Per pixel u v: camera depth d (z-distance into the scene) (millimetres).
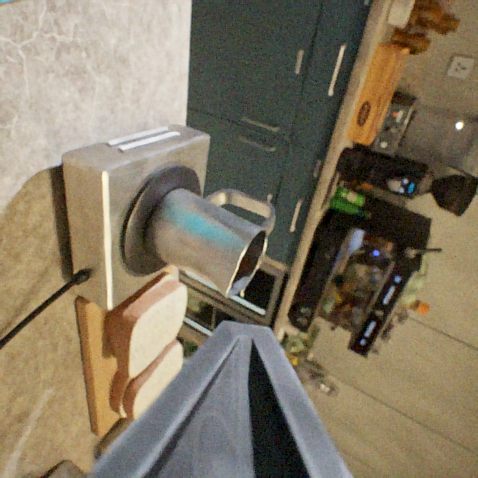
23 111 238
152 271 354
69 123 273
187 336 2583
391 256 1640
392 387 2676
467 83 1598
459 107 1655
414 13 1279
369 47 1173
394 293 1630
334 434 3301
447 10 1498
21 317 307
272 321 2108
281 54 1335
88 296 330
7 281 280
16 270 283
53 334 352
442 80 1638
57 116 262
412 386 2577
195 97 1605
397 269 1566
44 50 234
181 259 307
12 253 274
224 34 1405
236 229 297
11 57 218
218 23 1396
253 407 55
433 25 1488
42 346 344
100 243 286
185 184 344
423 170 1642
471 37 1518
